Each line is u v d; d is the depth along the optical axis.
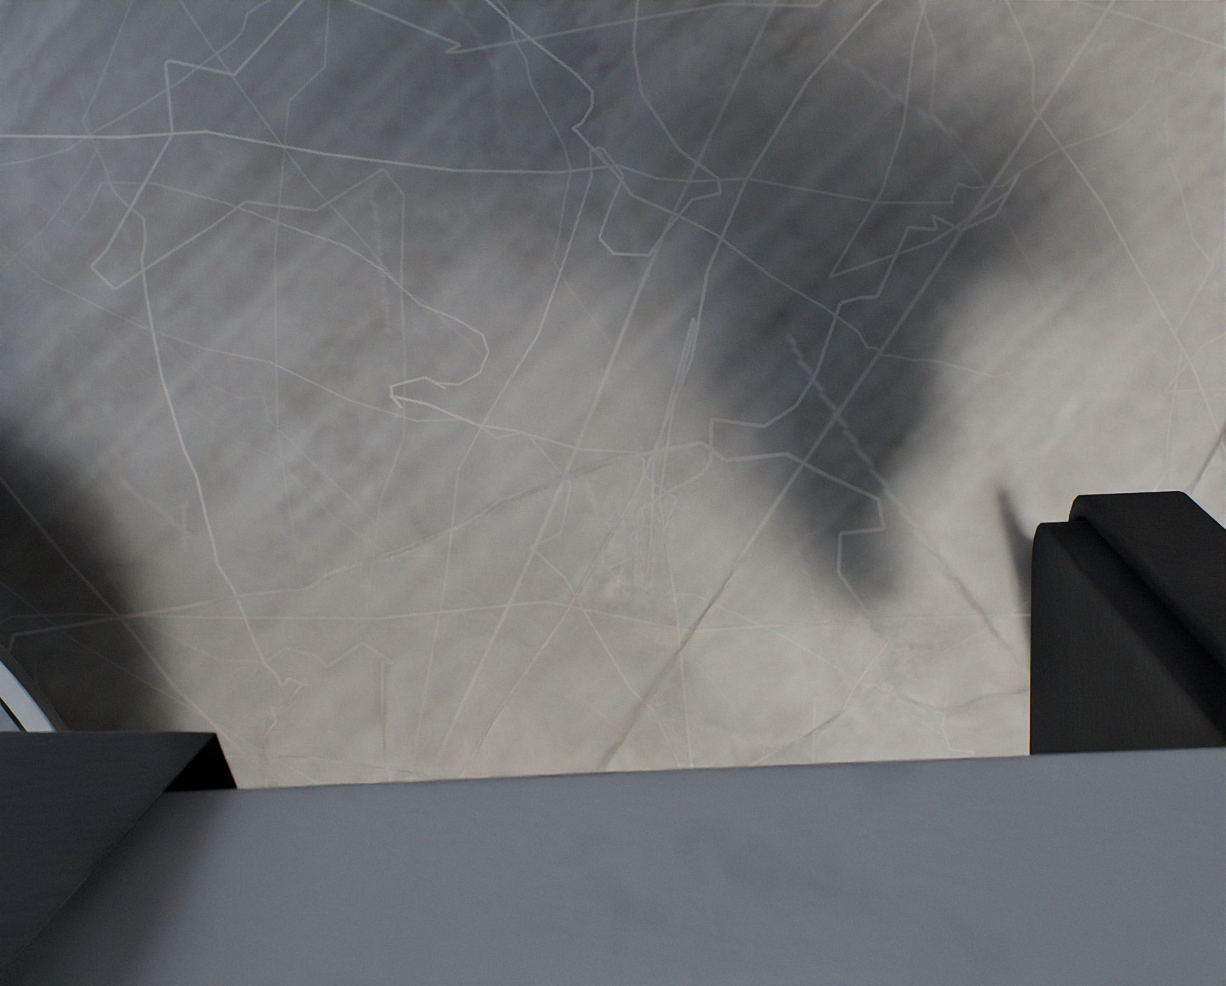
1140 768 0.055
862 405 0.168
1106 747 0.115
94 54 0.160
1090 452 0.170
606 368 0.167
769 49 0.162
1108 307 0.167
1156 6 0.163
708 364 0.167
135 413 0.166
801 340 0.167
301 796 0.055
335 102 0.162
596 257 0.165
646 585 0.171
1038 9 0.162
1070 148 0.165
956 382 0.168
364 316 0.165
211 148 0.162
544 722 0.173
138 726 0.172
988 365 0.168
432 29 0.161
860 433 0.169
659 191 0.164
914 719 0.174
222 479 0.168
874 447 0.169
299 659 0.171
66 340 0.165
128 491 0.167
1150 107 0.164
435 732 0.173
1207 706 0.099
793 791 0.055
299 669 0.171
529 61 0.162
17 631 0.170
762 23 0.162
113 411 0.166
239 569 0.169
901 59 0.163
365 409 0.167
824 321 0.167
